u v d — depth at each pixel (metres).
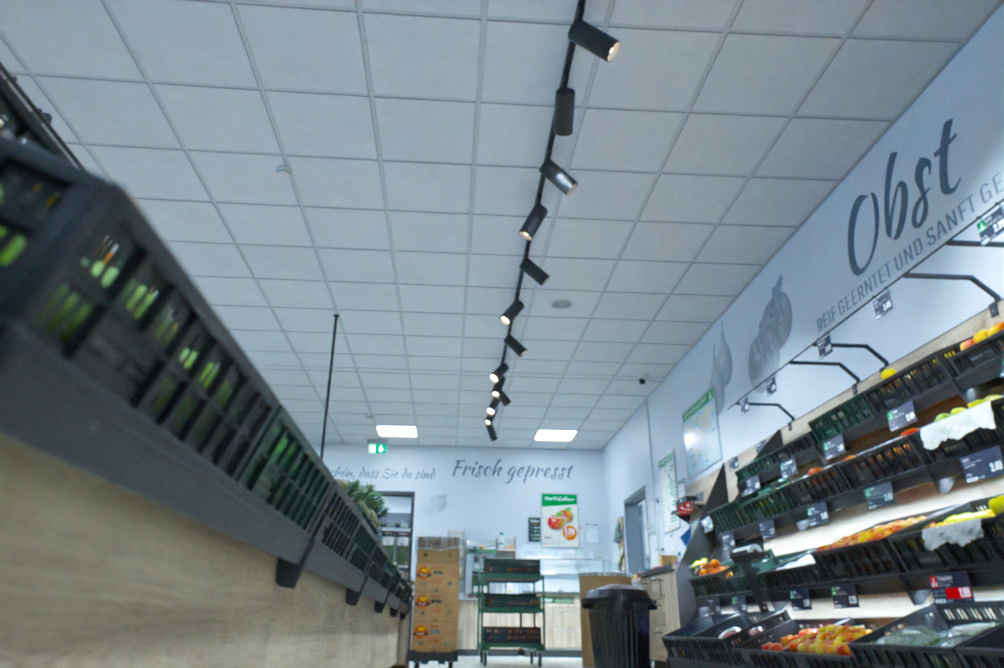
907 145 4.322
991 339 2.968
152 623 0.955
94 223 0.571
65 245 0.562
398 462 12.237
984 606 2.560
